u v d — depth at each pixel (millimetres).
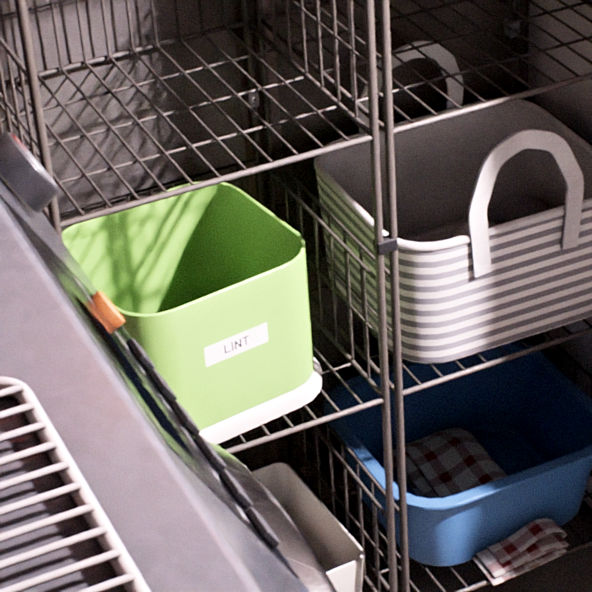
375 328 1861
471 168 2010
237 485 896
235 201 1832
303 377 1774
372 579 2136
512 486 1937
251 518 875
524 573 2128
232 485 896
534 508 2001
